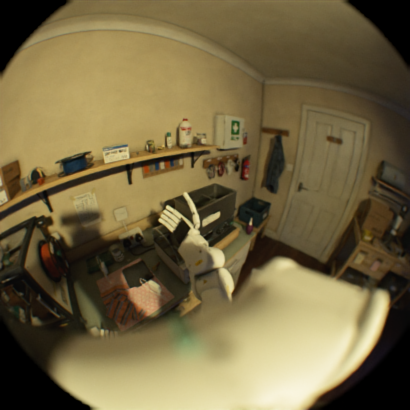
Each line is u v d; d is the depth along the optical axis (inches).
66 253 23.35
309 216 67.39
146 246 34.29
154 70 26.09
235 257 37.72
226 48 32.97
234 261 38.46
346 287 2.71
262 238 88.71
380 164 30.86
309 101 48.42
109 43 14.59
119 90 23.00
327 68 26.44
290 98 54.39
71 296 15.08
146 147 33.80
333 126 44.95
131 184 34.17
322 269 60.31
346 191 48.97
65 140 18.74
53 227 20.59
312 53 22.11
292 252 75.67
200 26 20.59
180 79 32.09
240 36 24.51
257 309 2.39
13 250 8.00
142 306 20.13
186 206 27.11
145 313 18.93
